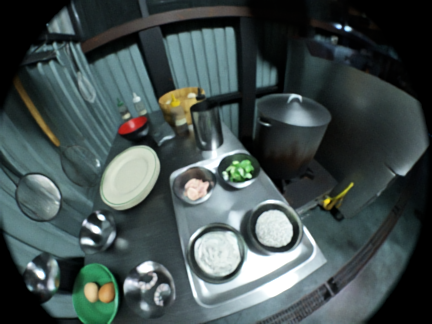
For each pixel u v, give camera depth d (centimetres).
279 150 67.3
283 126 57.3
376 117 46.1
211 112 44.9
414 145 28.8
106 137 73.7
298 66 83.3
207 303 22.0
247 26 74.4
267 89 119.1
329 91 69.4
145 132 66.1
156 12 174.8
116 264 29.8
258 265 27.3
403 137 34.0
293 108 58.5
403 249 54.6
